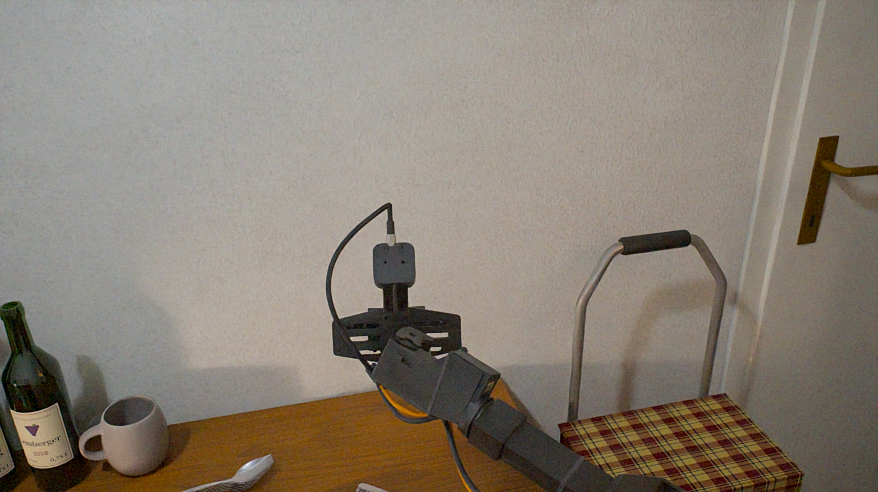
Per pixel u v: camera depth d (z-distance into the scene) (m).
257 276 1.154
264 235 1.128
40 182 1.015
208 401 1.227
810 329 1.466
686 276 1.365
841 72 1.229
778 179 1.305
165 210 1.074
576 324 1.197
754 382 1.490
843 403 1.585
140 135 1.021
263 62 1.021
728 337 1.452
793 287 1.407
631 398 1.461
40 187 1.018
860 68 1.235
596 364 1.401
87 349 1.135
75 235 1.057
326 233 1.152
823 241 1.377
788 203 1.318
